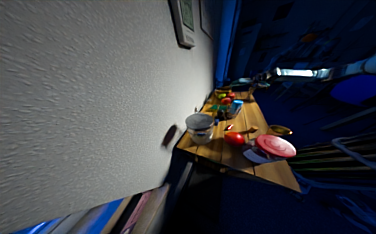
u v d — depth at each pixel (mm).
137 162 179
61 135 83
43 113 72
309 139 904
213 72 694
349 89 779
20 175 69
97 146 111
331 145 384
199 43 322
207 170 768
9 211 68
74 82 83
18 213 72
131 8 110
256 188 622
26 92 64
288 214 503
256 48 2364
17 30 57
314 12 1732
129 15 110
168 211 457
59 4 68
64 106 81
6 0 53
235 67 2702
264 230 467
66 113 83
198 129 197
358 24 1505
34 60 64
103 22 91
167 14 162
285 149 157
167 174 333
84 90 90
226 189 639
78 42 80
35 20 61
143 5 121
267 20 2013
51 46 68
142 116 164
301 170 471
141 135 172
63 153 87
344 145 354
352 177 331
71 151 91
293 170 504
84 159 102
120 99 123
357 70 315
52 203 88
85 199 112
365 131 898
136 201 283
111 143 125
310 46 1950
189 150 288
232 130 344
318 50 1974
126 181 165
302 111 1337
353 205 391
